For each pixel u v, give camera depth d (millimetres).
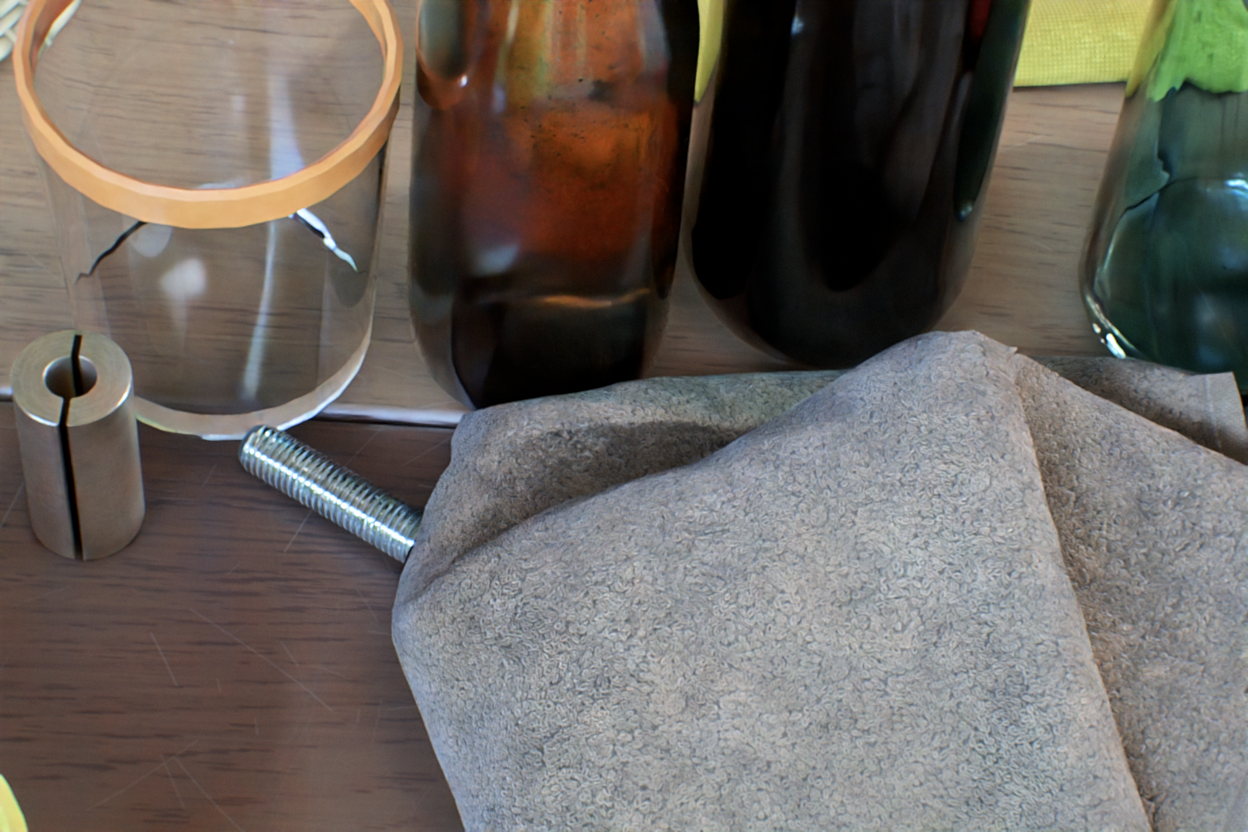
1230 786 669
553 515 669
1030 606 659
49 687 701
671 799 641
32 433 684
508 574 658
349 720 701
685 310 772
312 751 696
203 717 699
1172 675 683
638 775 642
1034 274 786
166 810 685
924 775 649
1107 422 721
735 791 643
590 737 644
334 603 718
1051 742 648
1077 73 817
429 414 750
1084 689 652
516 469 699
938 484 669
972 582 661
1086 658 657
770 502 666
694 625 651
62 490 697
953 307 779
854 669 654
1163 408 740
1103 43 817
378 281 771
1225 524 707
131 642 709
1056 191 802
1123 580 700
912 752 650
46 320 758
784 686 651
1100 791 645
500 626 654
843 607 658
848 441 674
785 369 764
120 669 704
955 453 671
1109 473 714
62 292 763
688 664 648
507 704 650
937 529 665
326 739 698
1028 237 793
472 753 656
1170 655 687
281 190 663
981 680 654
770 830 642
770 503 665
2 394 746
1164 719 675
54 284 764
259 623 714
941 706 653
